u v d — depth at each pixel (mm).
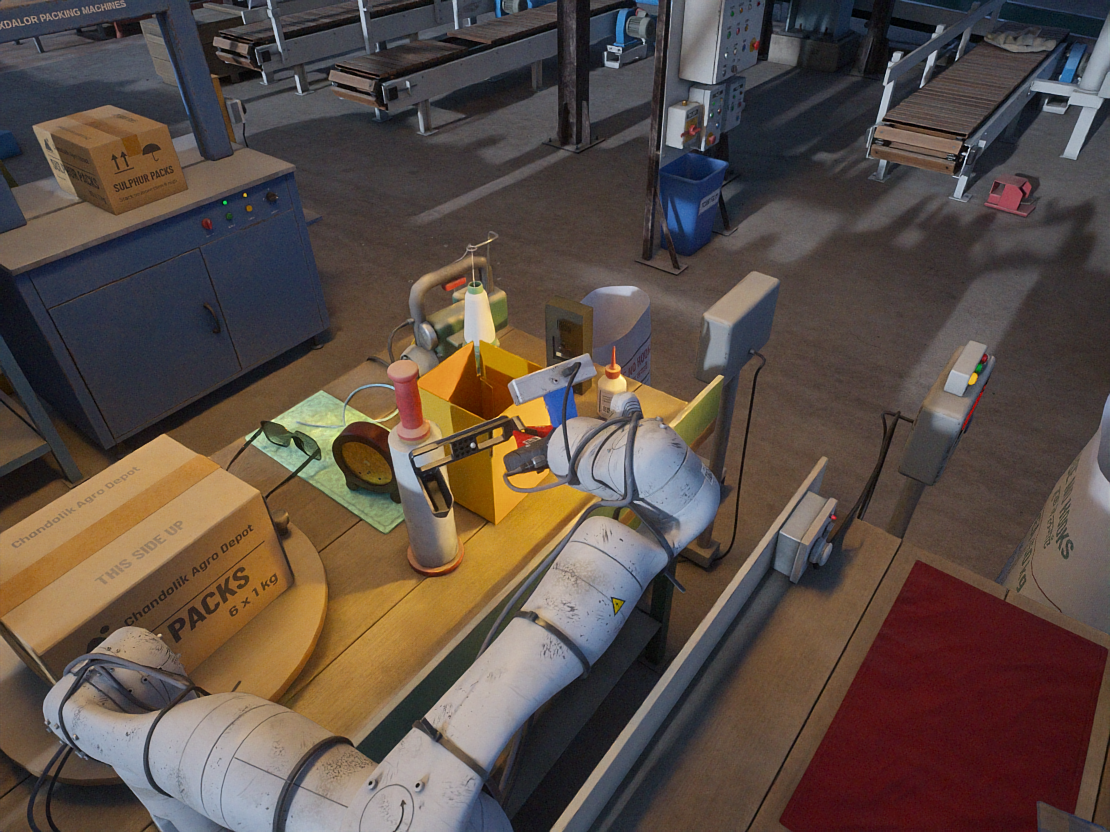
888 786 940
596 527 571
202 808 568
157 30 5875
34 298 2221
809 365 3090
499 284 3625
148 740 605
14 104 5857
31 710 978
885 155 4136
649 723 946
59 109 5753
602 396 1468
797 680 1054
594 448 673
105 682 689
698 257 3823
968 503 2481
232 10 6113
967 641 1100
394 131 5314
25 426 2516
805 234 4015
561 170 4732
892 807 920
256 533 1030
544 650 515
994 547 2335
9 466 2386
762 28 6621
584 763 1822
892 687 1044
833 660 1078
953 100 4322
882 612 1141
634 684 1983
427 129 5321
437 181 4611
